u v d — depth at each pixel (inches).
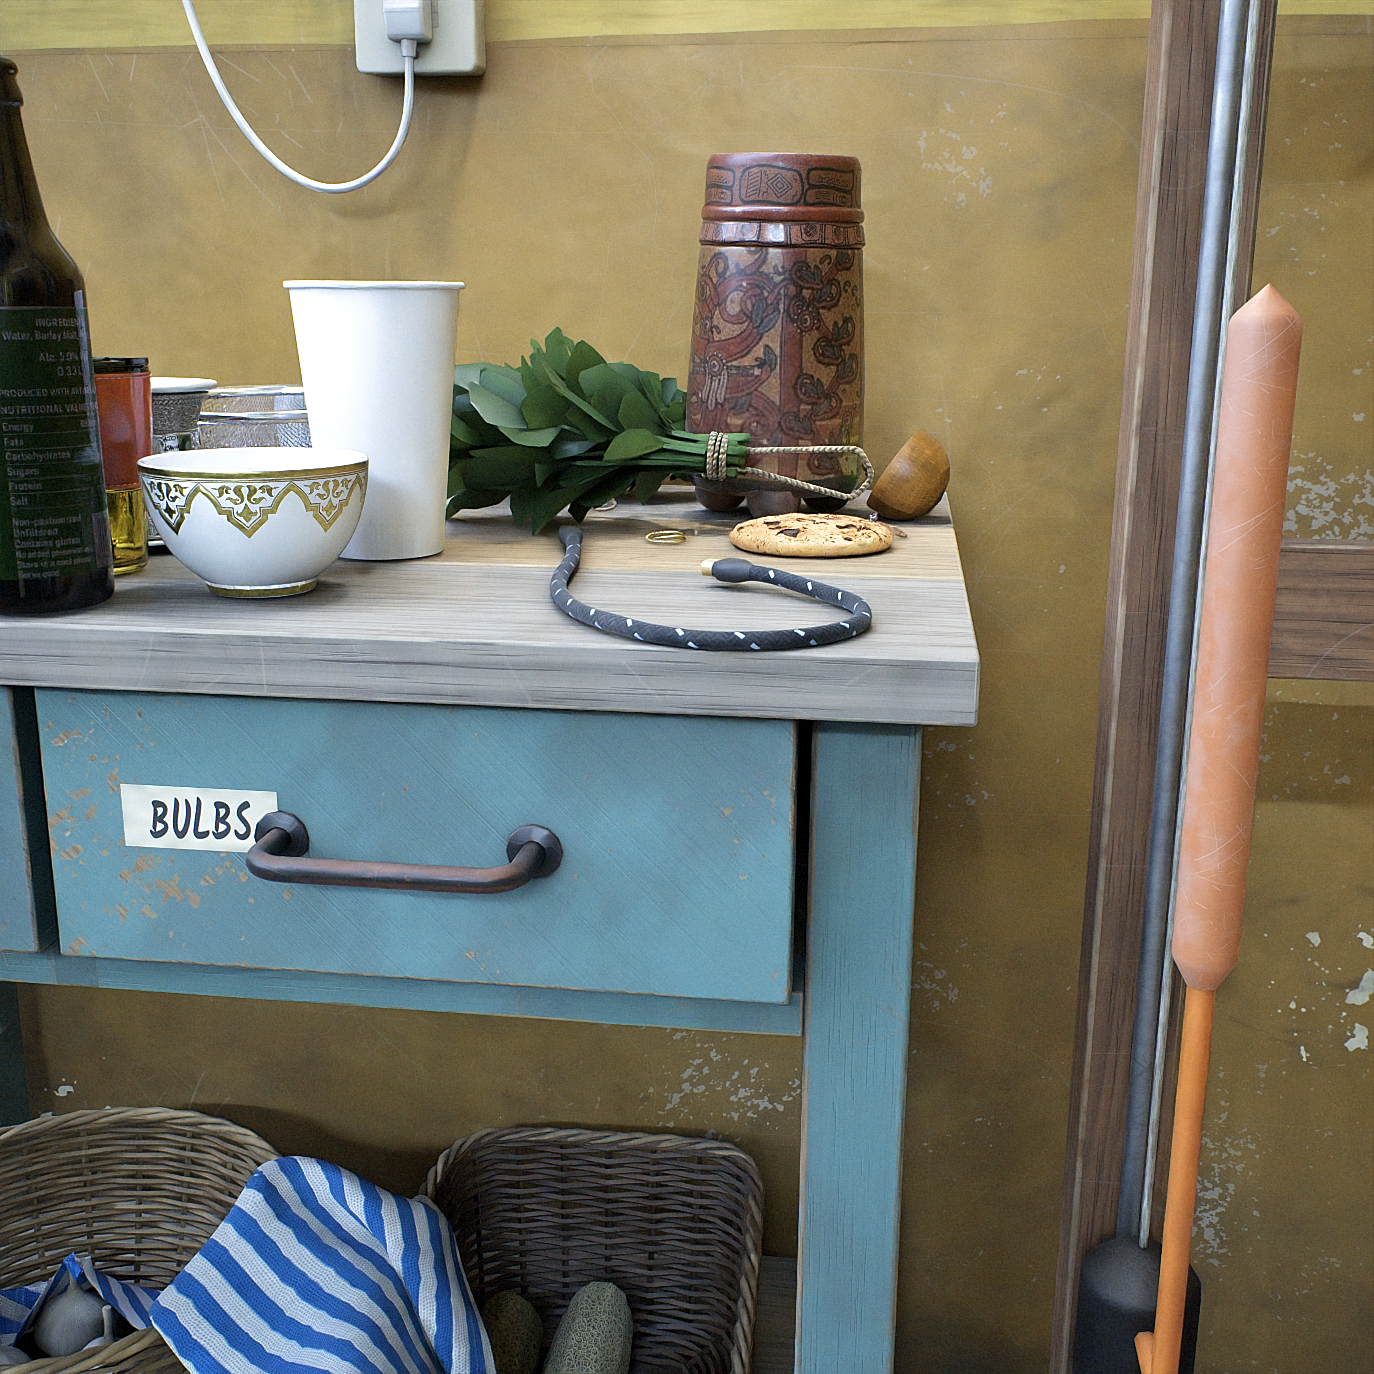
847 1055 25.77
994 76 39.90
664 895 24.76
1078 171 40.18
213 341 44.54
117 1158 44.89
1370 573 25.63
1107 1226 30.09
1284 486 20.95
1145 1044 27.78
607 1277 44.33
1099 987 28.90
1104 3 39.12
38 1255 44.11
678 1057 48.10
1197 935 22.51
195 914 26.04
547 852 24.70
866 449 42.70
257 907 25.84
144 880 26.02
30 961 27.65
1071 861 44.77
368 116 42.37
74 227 44.29
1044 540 42.63
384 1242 37.54
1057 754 44.05
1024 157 40.28
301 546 25.92
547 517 33.76
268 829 25.29
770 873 24.41
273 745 25.07
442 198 42.63
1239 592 21.17
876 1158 26.17
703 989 25.07
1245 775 21.84
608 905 24.94
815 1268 26.85
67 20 42.87
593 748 24.31
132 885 26.07
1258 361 20.42
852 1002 25.52
